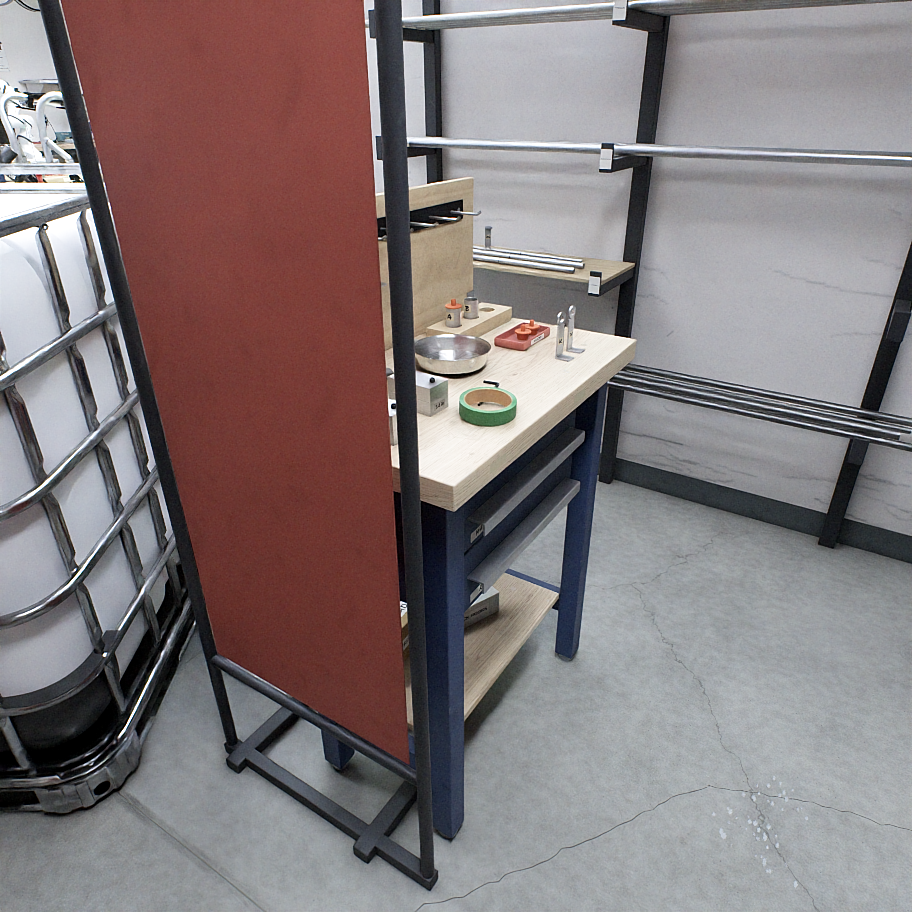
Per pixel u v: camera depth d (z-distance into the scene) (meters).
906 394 2.011
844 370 2.076
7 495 1.167
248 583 1.222
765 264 2.074
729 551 2.265
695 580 2.132
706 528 2.385
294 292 0.852
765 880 1.321
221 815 1.446
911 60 1.701
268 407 0.977
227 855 1.370
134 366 1.111
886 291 1.932
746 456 2.356
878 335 1.988
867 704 1.698
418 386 1.084
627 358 1.411
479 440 1.020
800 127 1.883
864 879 1.322
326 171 0.747
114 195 0.969
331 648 1.158
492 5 2.198
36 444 1.190
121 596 1.544
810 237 1.979
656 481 2.588
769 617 1.980
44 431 1.253
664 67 2.004
